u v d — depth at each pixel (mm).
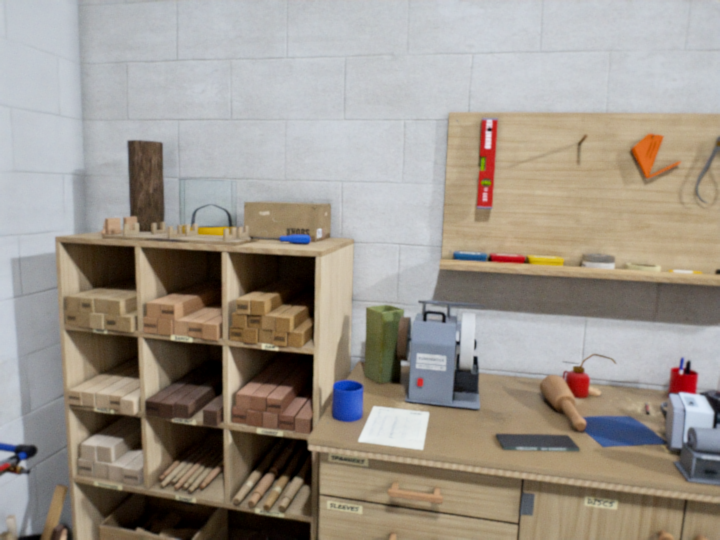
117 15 1992
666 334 1742
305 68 1870
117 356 1988
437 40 1764
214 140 1980
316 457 1582
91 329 1687
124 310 1664
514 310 1835
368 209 1894
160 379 1764
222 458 1918
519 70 1724
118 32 2001
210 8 1912
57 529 1565
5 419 1806
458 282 1863
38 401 1949
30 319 1891
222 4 1901
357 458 1361
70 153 2036
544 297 1808
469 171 1785
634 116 1655
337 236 1932
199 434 2059
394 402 1596
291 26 1860
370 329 1769
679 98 1637
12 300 1809
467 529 1325
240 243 1581
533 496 1276
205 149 1993
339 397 1447
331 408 1537
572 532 1270
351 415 1450
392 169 1856
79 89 2061
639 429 1450
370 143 1859
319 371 1542
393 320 1739
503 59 1730
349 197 1902
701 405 1309
